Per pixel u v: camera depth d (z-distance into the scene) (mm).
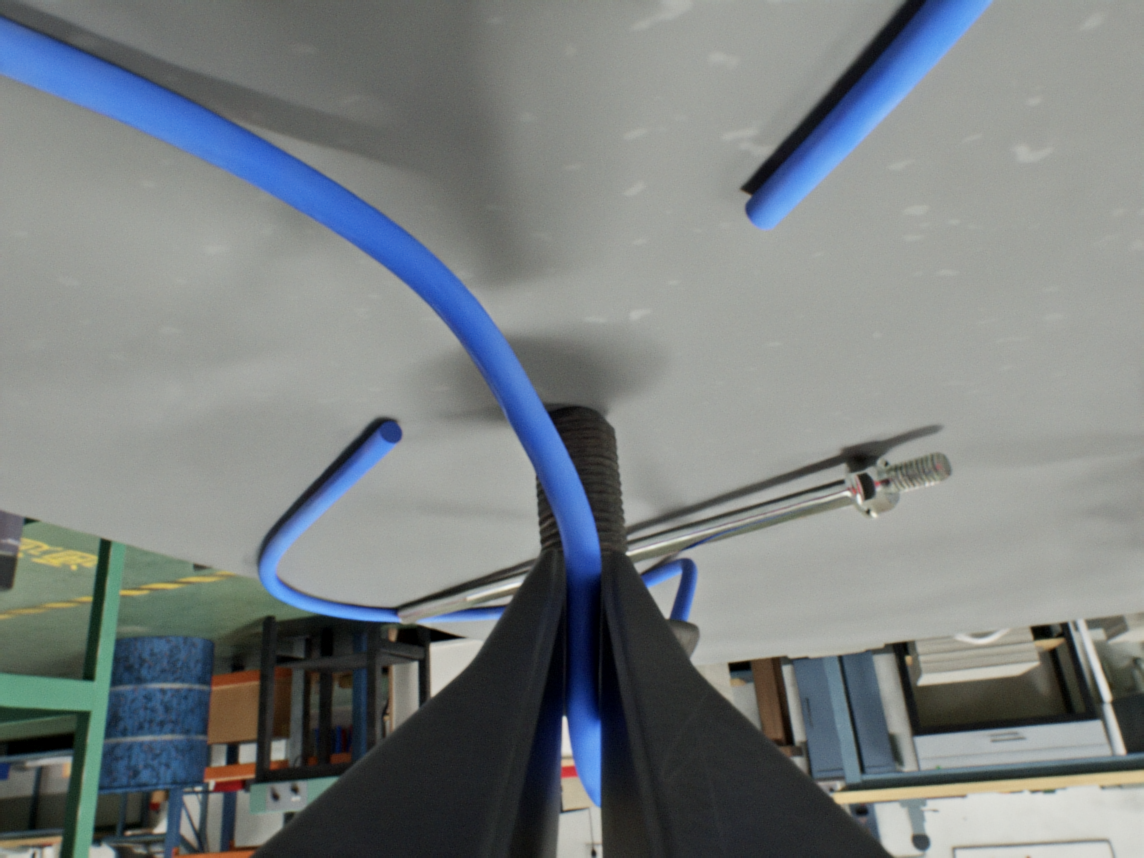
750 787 57
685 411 142
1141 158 89
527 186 86
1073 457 182
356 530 191
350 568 222
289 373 119
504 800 56
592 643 93
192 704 3507
